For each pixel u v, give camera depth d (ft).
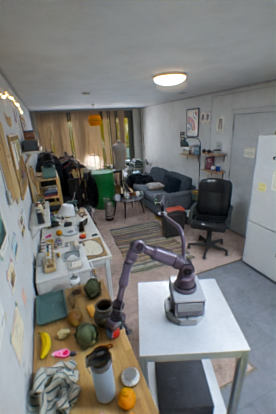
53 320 4.126
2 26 3.348
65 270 5.327
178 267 3.890
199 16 3.424
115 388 3.067
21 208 5.440
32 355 3.569
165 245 12.363
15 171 5.432
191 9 3.192
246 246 10.059
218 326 3.989
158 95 13.302
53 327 4.088
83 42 4.251
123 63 5.902
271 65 6.878
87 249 7.539
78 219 10.148
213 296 4.689
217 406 4.793
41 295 4.768
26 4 2.796
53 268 5.264
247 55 5.685
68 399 2.852
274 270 8.872
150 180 19.674
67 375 3.078
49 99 12.173
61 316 4.201
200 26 3.799
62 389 2.951
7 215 3.795
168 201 14.281
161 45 4.665
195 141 15.370
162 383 5.013
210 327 3.980
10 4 2.756
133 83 8.921
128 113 22.467
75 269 5.341
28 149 7.569
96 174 17.144
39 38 3.921
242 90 11.079
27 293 4.179
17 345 2.860
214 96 12.903
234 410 4.155
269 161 8.242
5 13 2.969
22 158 7.221
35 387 2.847
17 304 3.275
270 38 4.495
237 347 3.590
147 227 14.618
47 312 4.419
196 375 5.133
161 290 4.953
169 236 13.193
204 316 4.217
